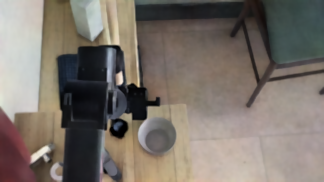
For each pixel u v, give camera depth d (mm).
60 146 1083
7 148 759
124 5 1700
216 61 2147
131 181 1056
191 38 2197
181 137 1114
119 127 1087
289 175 1914
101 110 568
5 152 744
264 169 1918
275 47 1638
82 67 632
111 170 1003
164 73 2099
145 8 2128
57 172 1054
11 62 1184
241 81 2107
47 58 1574
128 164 1074
